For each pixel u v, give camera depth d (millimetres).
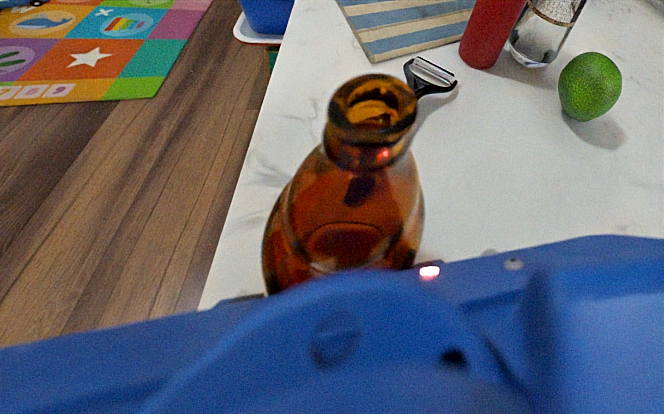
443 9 459
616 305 51
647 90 452
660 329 51
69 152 875
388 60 341
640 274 55
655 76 492
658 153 352
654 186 311
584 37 526
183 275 751
